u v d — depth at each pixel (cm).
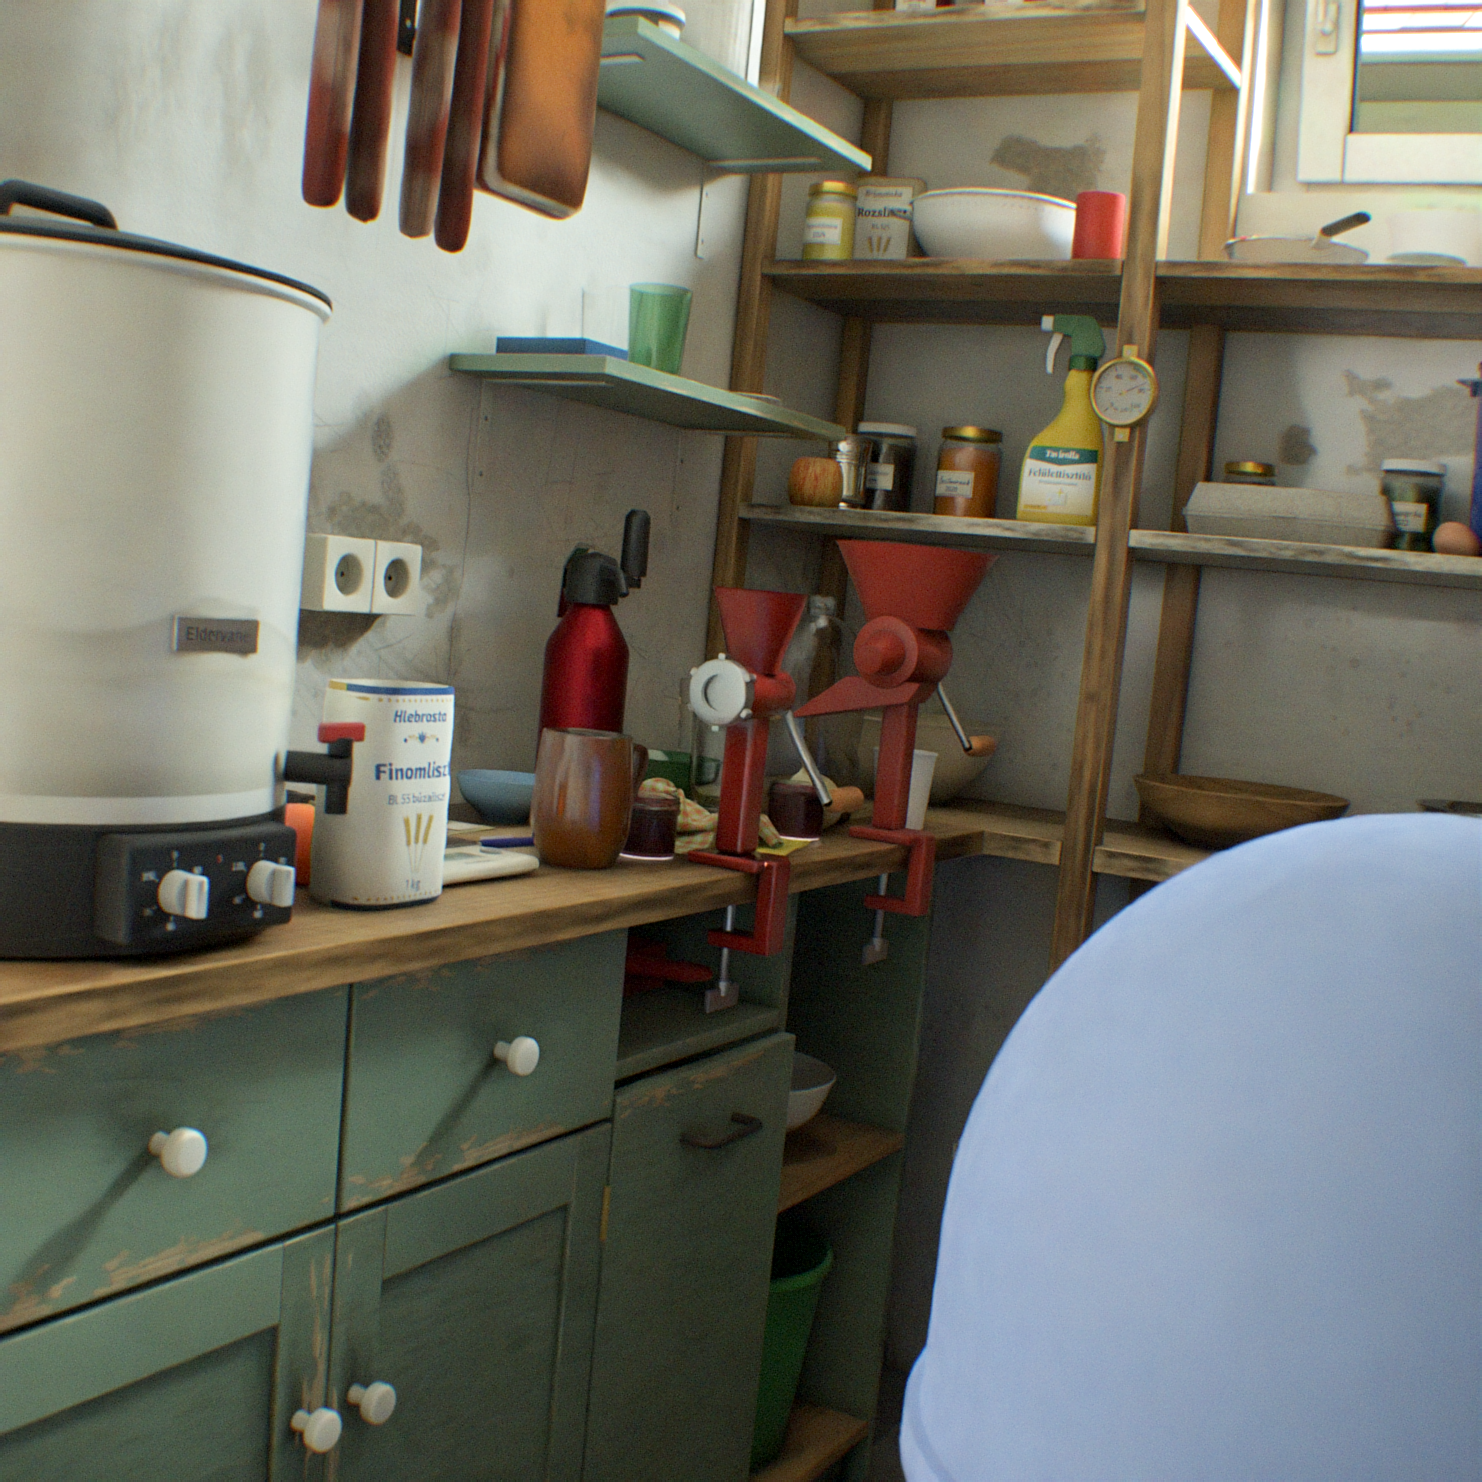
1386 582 233.7
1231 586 244.1
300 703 177.1
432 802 136.4
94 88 144.8
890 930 228.1
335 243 172.4
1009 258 233.0
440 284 186.9
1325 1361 64.9
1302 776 240.2
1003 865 262.2
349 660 182.5
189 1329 116.8
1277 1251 66.8
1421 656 231.8
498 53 151.9
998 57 235.1
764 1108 187.3
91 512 104.4
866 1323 231.6
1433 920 72.4
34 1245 104.4
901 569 195.5
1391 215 214.9
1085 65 234.2
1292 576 239.9
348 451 178.2
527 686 210.0
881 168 264.8
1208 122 242.8
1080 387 223.3
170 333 105.8
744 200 238.3
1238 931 76.4
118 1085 108.9
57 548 103.7
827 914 232.4
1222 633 245.0
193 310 106.6
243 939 118.8
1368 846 78.7
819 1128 226.7
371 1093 130.6
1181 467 242.6
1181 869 212.5
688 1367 180.2
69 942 106.8
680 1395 179.5
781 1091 190.4
